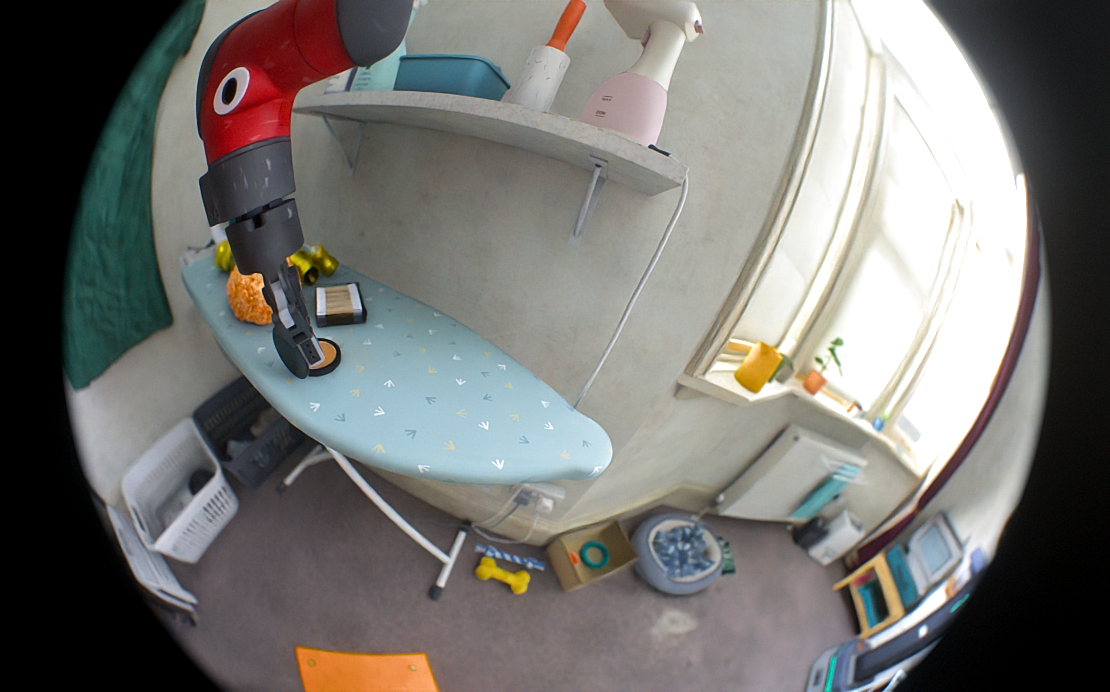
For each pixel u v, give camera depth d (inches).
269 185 4.69
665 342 19.73
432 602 21.54
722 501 43.62
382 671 9.80
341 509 26.62
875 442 34.58
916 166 14.70
